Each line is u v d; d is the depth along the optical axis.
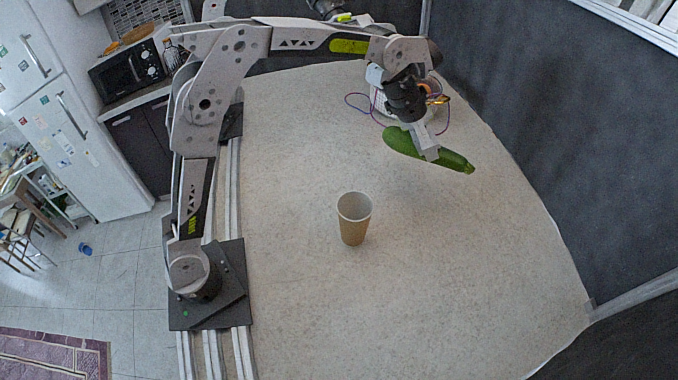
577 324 0.402
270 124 0.824
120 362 1.089
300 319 0.489
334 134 0.781
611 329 0.270
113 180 1.358
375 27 0.308
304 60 1.040
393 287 0.518
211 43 0.188
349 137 0.771
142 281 1.428
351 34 0.254
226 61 0.206
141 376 1.062
